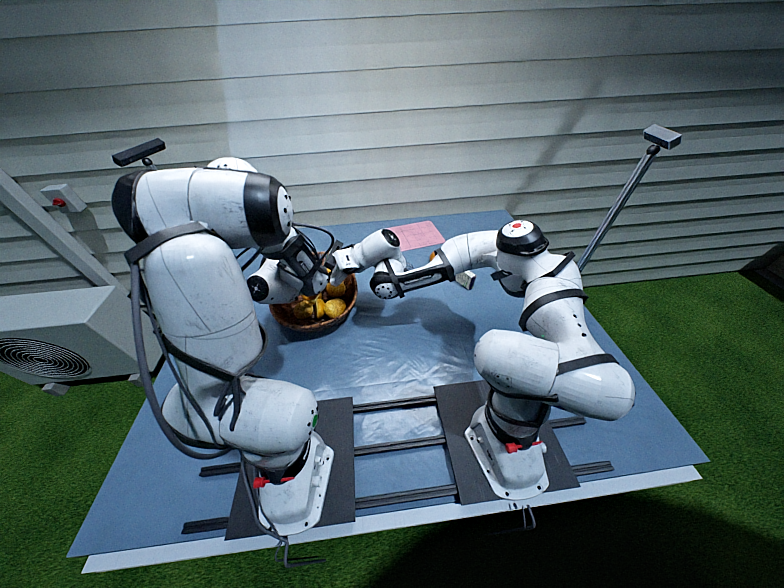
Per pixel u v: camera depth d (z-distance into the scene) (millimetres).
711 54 1196
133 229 325
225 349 347
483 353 487
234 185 344
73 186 1299
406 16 1008
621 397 415
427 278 787
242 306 354
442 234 1422
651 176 1603
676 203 1771
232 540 616
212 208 337
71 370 1654
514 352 462
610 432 743
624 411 417
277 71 1076
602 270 2164
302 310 1016
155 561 595
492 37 1078
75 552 607
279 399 419
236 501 643
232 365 361
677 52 1172
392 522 630
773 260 2325
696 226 1938
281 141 1260
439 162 1411
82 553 605
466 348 942
